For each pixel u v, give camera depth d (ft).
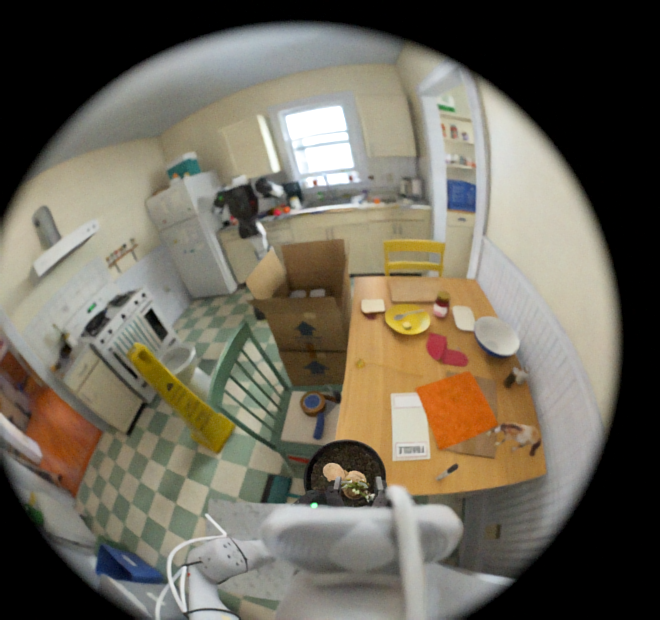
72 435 5.856
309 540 0.225
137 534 3.233
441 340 2.678
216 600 0.615
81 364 4.037
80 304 5.152
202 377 5.818
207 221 7.778
